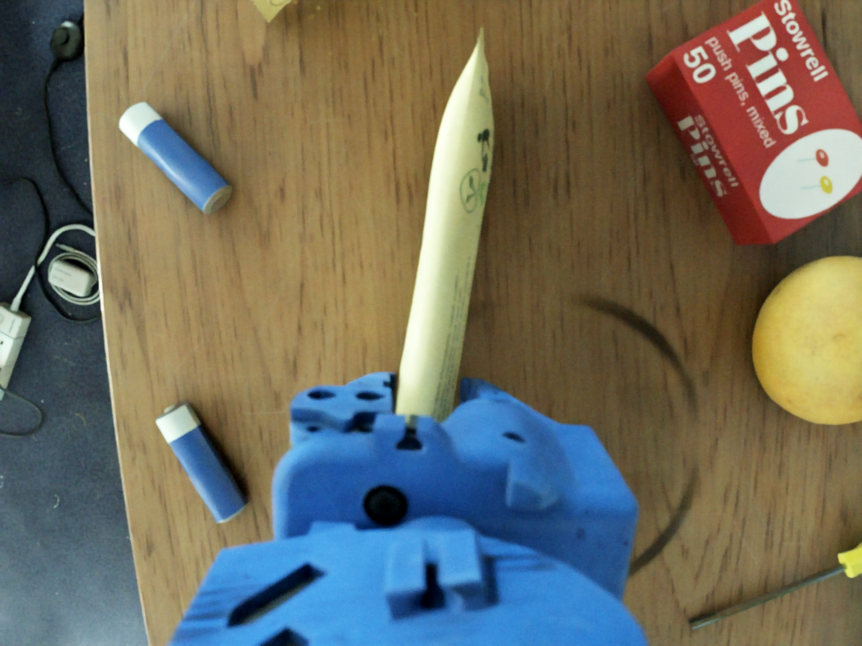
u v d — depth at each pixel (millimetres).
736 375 224
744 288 221
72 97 910
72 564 988
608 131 217
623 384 226
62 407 960
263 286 225
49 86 909
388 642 67
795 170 189
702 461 228
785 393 192
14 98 912
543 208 220
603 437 228
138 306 228
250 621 79
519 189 220
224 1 215
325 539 92
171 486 234
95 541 982
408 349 170
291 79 218
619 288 222
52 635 1004
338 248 223
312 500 97
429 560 81
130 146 222
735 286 221
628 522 99
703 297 222
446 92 217
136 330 228
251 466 233
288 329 227
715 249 220
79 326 945
